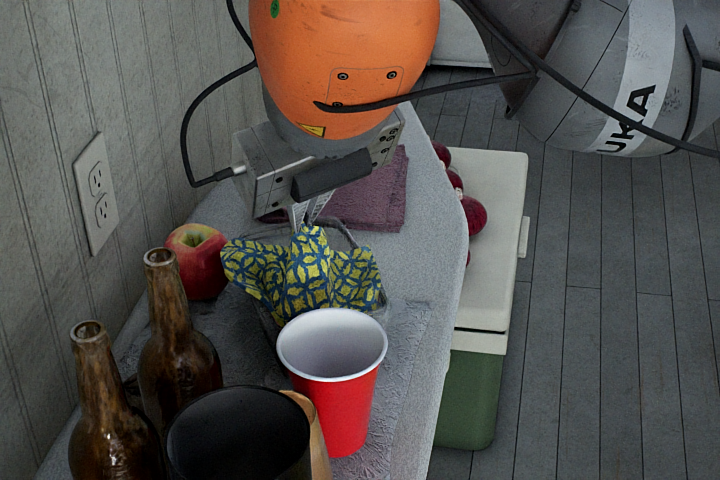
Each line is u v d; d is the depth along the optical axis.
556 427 2.182
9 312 0.941
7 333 0.941
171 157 1.311
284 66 0.667
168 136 1.294
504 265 2.019
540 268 2.644
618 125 0.716
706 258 2.663
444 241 1.255
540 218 2.832
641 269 2.631
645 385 2.281
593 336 2.421
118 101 1.136
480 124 3.278
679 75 0.699
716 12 0.707
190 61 1.348
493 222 2.143
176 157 1.329
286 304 1.016
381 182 1.344
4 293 0.929
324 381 0.885
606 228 2.785
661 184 2.961
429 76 3.569
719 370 2.315
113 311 1.174
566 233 2.770
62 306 1.046
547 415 2.212
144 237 1.246
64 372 1.064
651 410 2.217
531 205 2.886
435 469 2.094
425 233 1.270
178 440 0.746
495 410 2.084
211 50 1.426
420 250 1.241
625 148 0.741
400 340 1.104
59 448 0.988
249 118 1.636
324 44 0.643
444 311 1.145
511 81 0.744
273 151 0.838
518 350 2.386
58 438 1.001
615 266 2.644
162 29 1.243
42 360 1.013
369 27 0.637
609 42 0.688
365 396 0.926
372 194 1.321
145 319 1.145
